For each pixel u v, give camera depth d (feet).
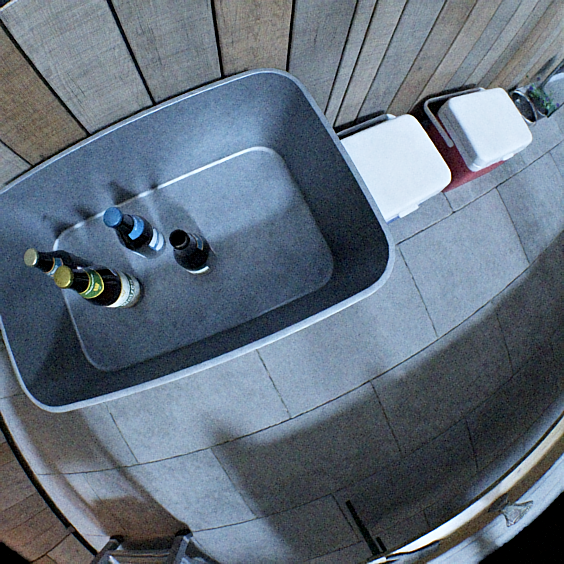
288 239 2.212
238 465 3.224
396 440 3.254
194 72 1.816
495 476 2.872
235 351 1.374
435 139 3.653
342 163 1.624
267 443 3.303
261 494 3.101
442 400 3.354
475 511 1.597
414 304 3.689
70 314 2.084
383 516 2.897
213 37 1.604
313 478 3.153
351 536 2.816
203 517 2.985
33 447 3.155
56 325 1.878
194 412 3.411
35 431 3.236
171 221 2.251
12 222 1.772
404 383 3.446
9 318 1.465
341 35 1.962
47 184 1.742
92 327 2.070
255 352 3.594
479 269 3.771
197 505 3.045
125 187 2.152
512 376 3.360
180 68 1.732
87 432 3.291
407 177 2.901
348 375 3.502
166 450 3.270
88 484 3.057
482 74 3.408
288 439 3.313
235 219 2.249
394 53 2.384
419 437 3.236
